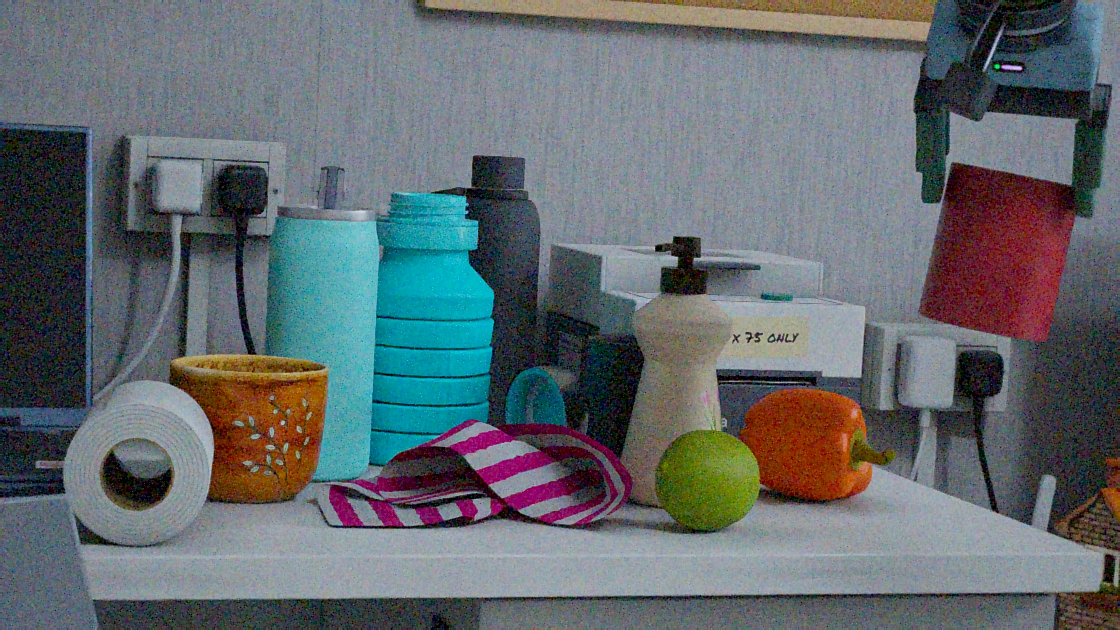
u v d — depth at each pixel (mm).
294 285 1521
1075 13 1334
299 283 1519
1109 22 2048
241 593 1278
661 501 1415
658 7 1909
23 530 1114
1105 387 2082
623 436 1595
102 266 1818
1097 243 2065
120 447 1642
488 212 1759
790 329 1697
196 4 1819
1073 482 2082
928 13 1985
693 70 1941
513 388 1685
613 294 1711
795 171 1976
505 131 1900
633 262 1745
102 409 1279
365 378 1543
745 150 1962
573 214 1924
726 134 1955
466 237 1624
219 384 1416
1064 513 2082
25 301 1621
